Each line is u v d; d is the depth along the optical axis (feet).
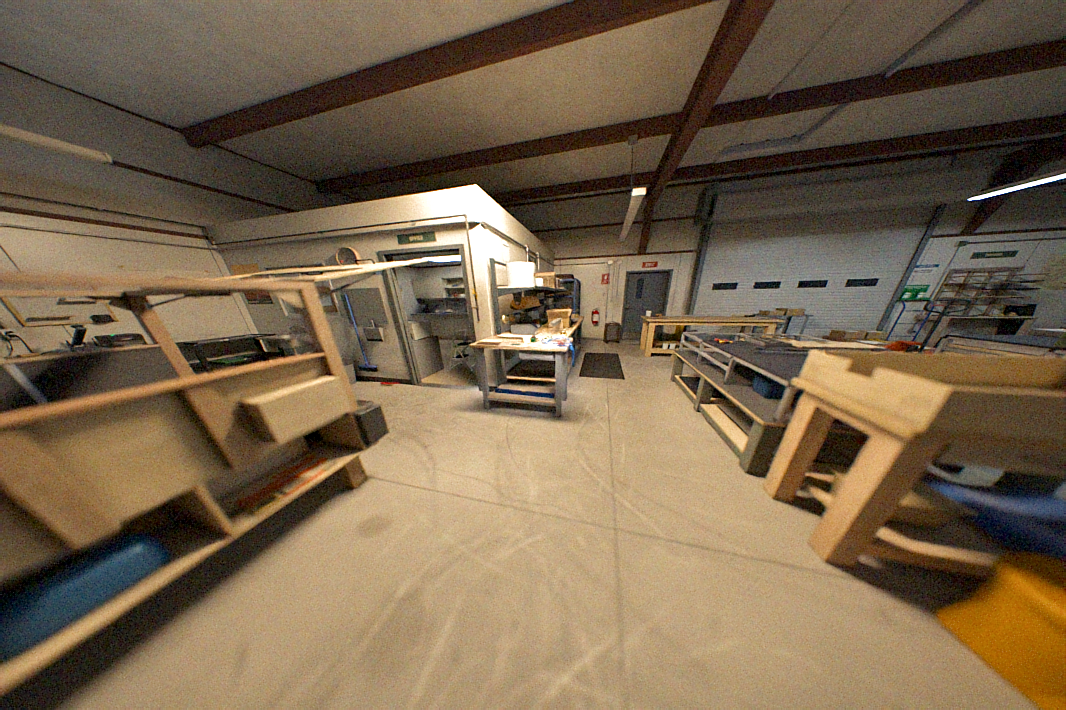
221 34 5.906
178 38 6.016
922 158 12.233
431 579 3.208
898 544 3.025
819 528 3.394
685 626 2.703
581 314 19.278
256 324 11.500
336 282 9.396
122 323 8.352
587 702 2.214
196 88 7.416
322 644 2.625
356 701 2.248
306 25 5.765
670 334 18.172
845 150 11.262
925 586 3.014
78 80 7.040
